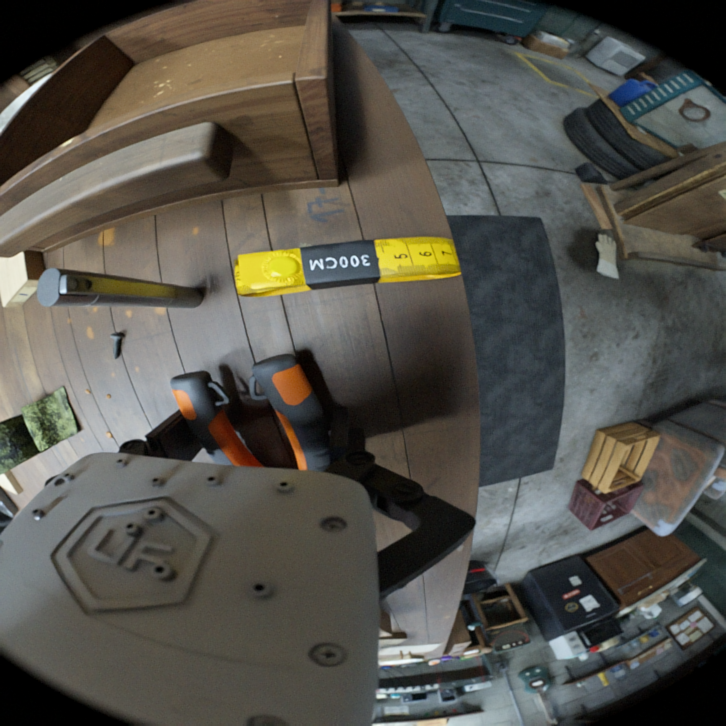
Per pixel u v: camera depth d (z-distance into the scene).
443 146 0.784
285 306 0.133
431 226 0.122
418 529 0.069
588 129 0.559
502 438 1.141
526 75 0.532
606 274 0.914
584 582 1.163
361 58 0.075
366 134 0.104
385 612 0.230
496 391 1.077
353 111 0.098
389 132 0.104
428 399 0.147
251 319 0.134
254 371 0.112
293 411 0.119
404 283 0.131
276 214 0.119
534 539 1.405
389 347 0.139
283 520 0.052
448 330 0.137
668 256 0.781
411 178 0.114
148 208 0.104
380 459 0.157
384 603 0.223
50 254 0.114
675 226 0.694
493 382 1.066
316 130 0.063
